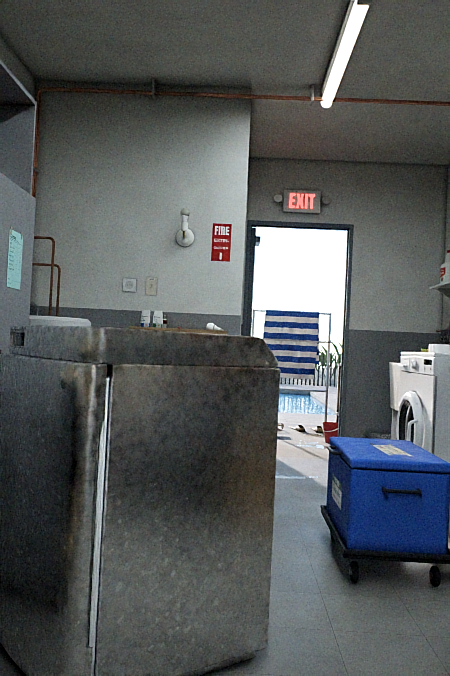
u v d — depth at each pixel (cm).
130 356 156.6
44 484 159.1
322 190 528.9
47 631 154.2
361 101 379.3
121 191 390.2
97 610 152.5
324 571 259.2
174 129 390.2
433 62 343.7
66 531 150.5
